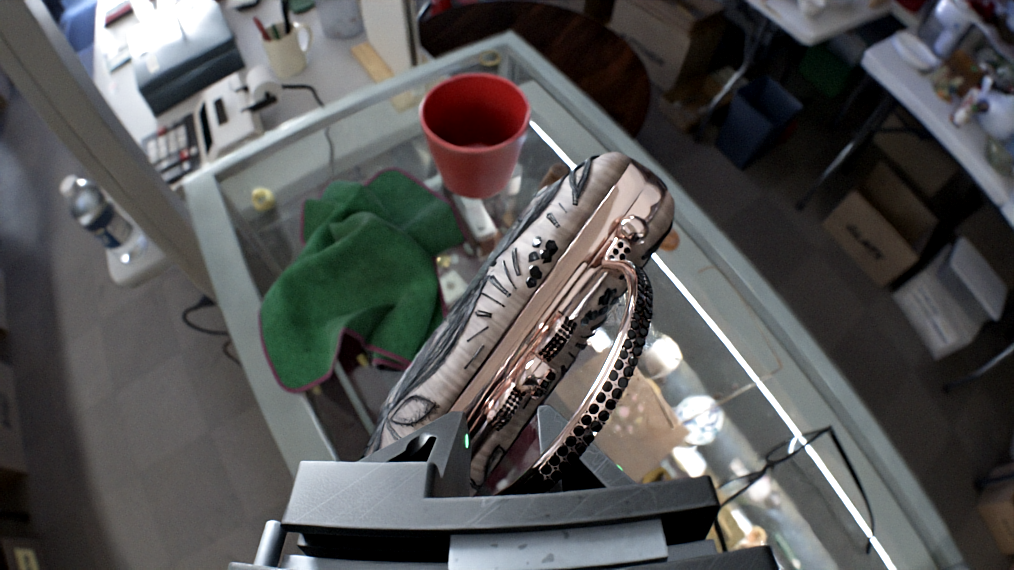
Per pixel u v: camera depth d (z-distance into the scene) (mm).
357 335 406
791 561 522
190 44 865
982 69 998
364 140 850
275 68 911
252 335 442
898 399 1393
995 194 930
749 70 2145
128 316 1443
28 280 1483
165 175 756
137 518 1141
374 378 866
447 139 517
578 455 113
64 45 352
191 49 856
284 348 424
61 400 1279
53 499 1119
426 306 436
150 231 577
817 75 2093
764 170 1833
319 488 92
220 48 872
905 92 1061
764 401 1395
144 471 1211
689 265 516
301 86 912
